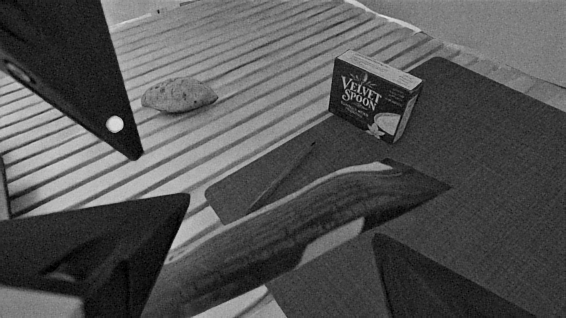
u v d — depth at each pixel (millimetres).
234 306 281
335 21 640
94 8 83
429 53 549
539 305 268
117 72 92
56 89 80
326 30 616
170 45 616
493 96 453
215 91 500
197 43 614
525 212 327
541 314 263
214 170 389
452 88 471
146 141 431
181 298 92
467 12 513
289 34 619
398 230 320
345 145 404
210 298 91
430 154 386
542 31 446
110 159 411
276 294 284
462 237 312
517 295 274
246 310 284
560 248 300
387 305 96
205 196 361
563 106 433
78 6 80
